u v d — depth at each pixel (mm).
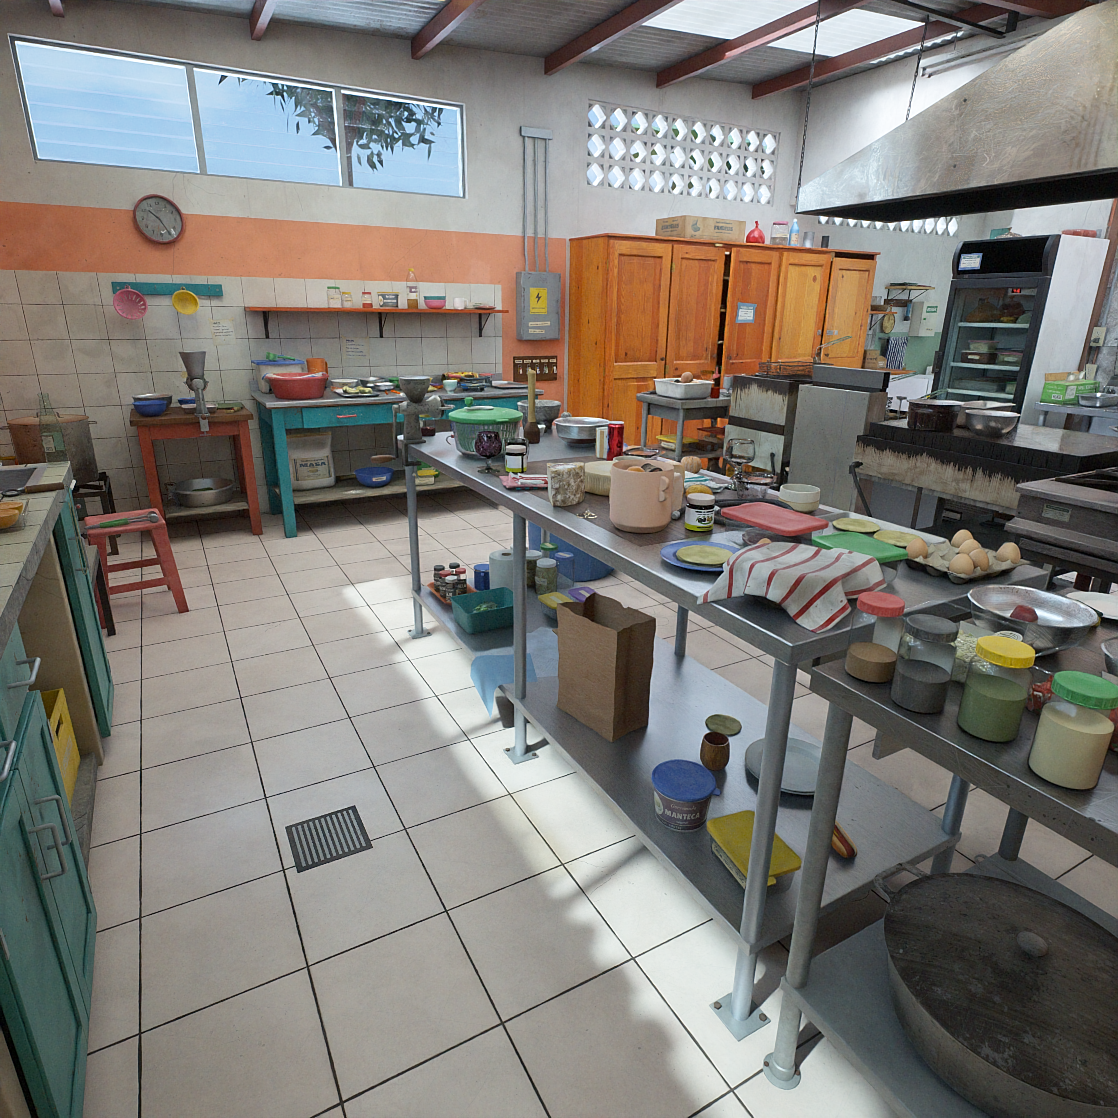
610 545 1610
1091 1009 1069
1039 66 2769
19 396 4227
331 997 1523
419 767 2290
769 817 1308
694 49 5065
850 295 6445
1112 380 4377
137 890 1795
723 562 1449
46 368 4250
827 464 3785
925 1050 1132
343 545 4415
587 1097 1336
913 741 967
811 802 1813
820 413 3776
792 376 4173
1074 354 4585
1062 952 1158
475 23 4456
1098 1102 968
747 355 6044
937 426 3206
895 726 989
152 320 4436
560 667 2174
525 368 5736
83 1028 1339
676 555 1528
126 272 4301
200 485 4731
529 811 2095
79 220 4122
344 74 4547
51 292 4157
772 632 1182
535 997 1529
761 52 5167
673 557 1499
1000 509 2971
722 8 4344
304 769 2273
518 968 1596
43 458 3920
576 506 1924
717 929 1703
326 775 2245
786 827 1724
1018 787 849
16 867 1124
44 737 1431
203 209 4395
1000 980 1111
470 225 5208
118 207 4191
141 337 4434
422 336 5276
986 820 2082
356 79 4587
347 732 2473
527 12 4304
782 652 1160
